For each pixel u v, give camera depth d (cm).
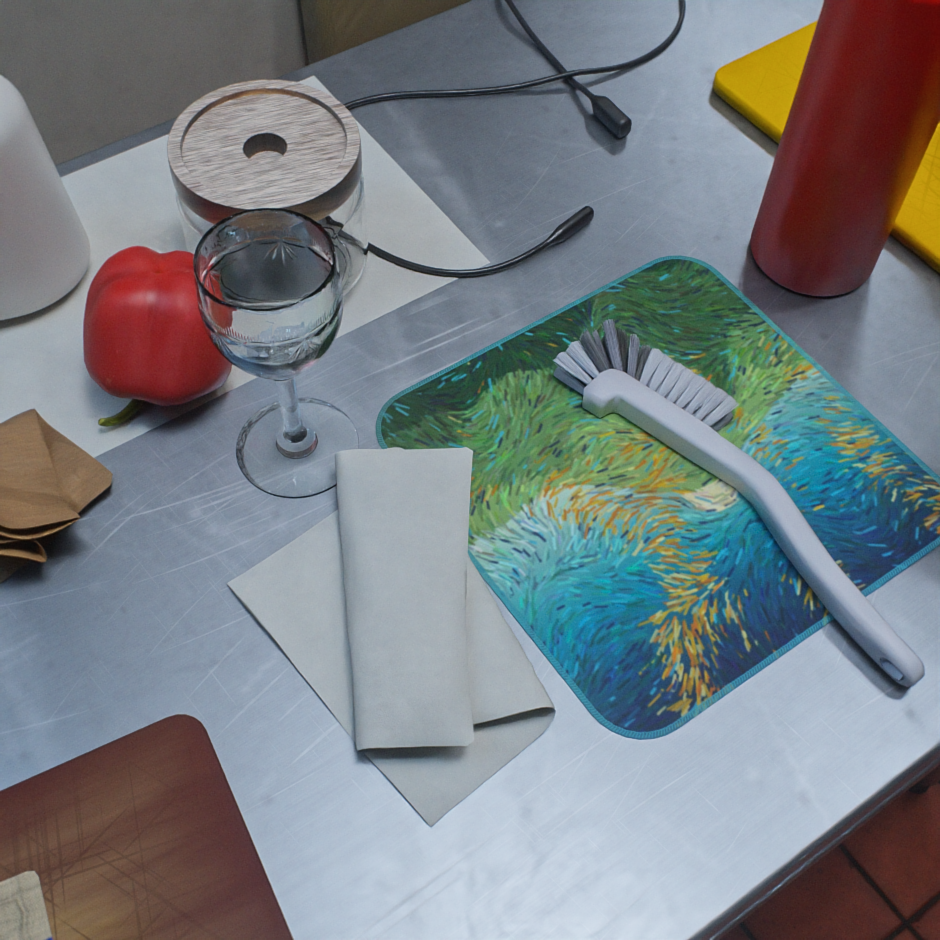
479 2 88.0
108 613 59.4
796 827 54.6
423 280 72.5
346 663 58.1
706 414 65.6
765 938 138.7
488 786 55.2
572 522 63.2
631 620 60.1
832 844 102.7
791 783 55.8
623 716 57.3
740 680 58.5
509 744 56.1
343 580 60.7
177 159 63.5
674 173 78.6
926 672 59.2
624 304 71.9
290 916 51.7
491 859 53.4
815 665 59.2
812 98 63.4
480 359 69.1
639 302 72.0
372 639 56.1
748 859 53.8
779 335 71.0
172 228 74.1
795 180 67.3
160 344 61.5
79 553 61.2
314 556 61.0
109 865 51.4
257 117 66.1
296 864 52.9
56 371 67.6
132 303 60.8
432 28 86.1
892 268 74.5
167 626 59.1
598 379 66.4
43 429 65.2
